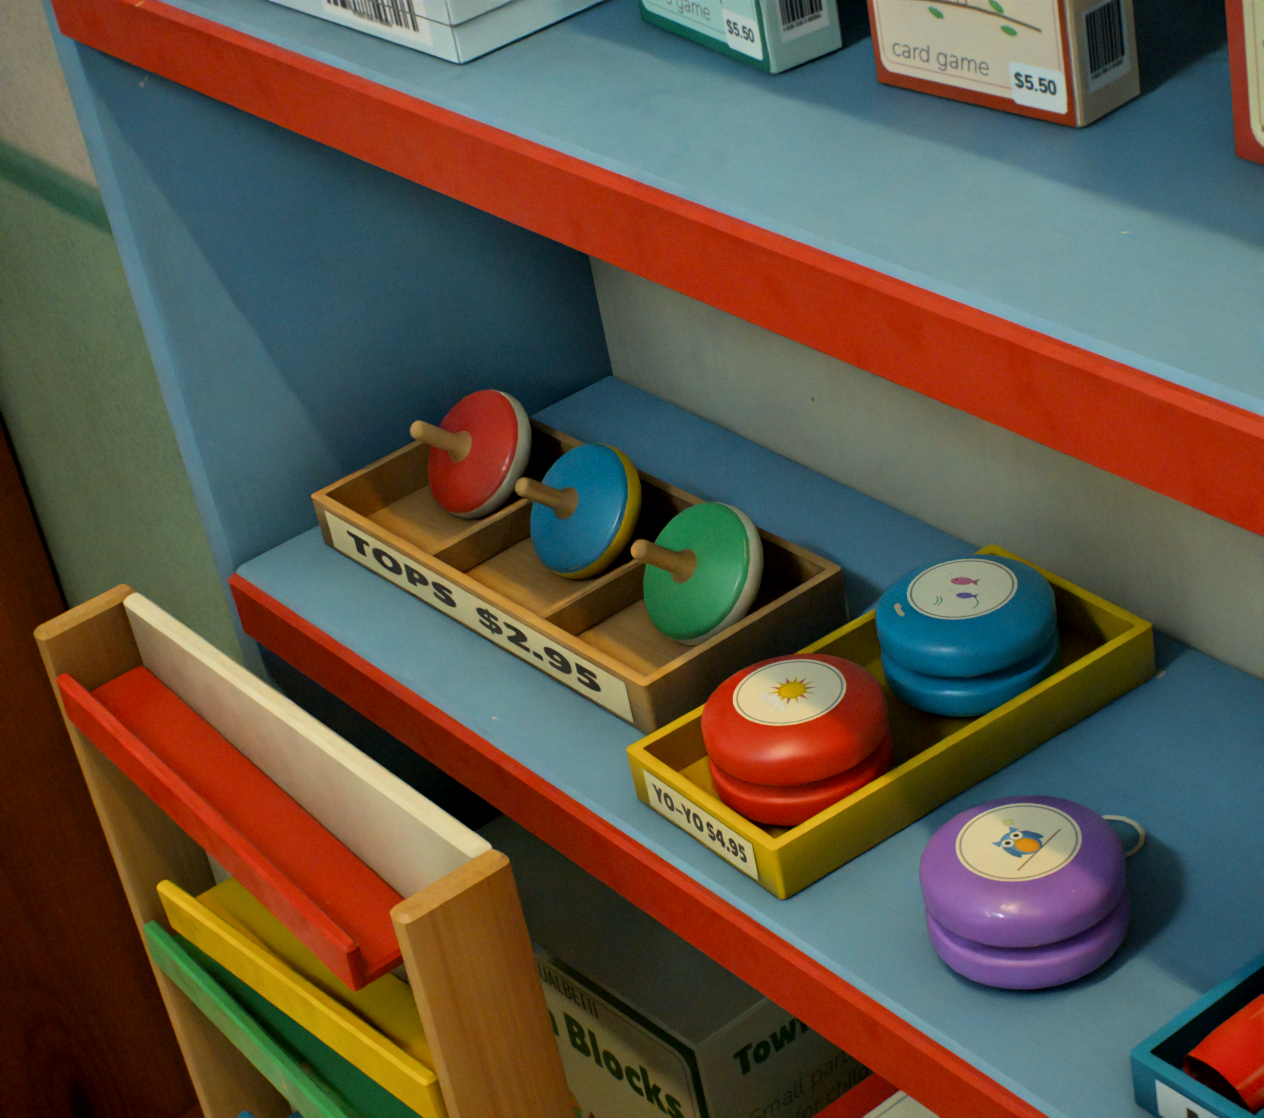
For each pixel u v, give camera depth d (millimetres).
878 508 975
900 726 856
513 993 845
